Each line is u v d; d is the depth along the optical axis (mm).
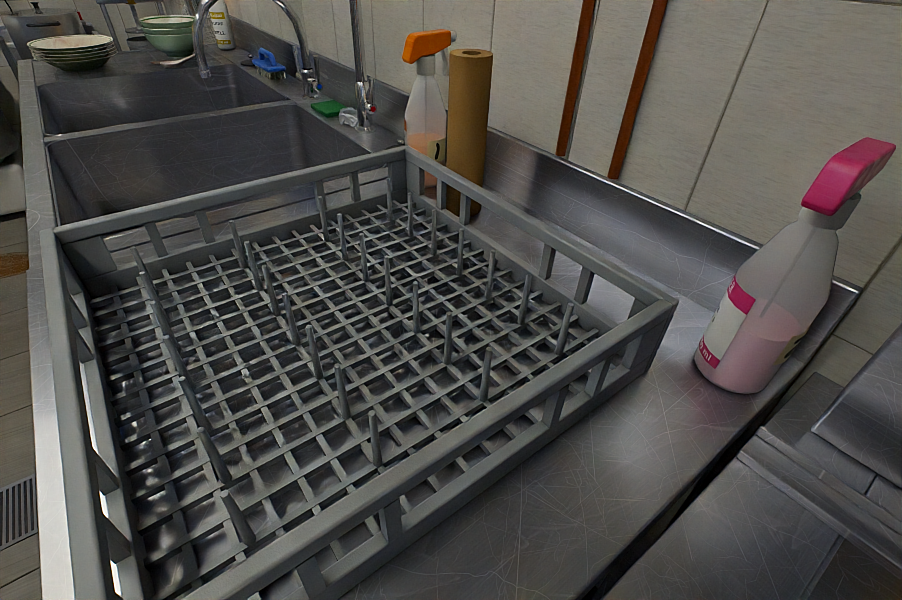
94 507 276
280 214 760
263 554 255
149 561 329
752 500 404
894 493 413
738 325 444
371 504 282
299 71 1288
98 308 563
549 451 424
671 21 520
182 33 1581
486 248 658
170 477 379
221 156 1205
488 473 375
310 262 637
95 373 444
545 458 418
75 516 269
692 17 501
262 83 1410
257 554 255
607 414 458
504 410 337
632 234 648
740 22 468
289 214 761
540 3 650
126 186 1110
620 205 647
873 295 460
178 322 533
